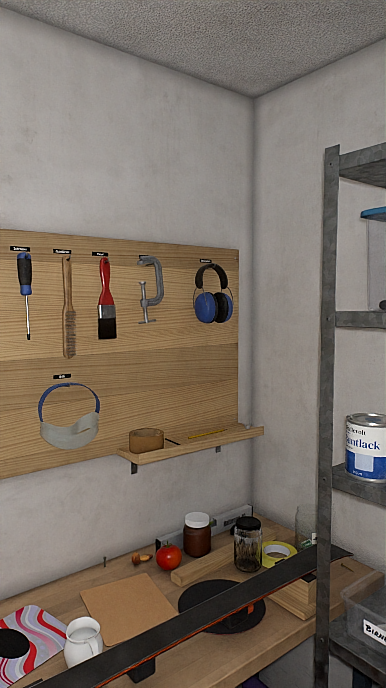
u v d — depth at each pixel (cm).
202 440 145.1
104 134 134.4
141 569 138.6
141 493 149.9
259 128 167.1
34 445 126.0
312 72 148.9
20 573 127.8
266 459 173.3
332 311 99.0
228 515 162.1
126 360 141.4
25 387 123.5
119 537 146.0
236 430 160.5
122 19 120.9
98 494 140.6
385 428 95.8
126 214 140.2
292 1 114.0
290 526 166.2
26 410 124.1
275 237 164.1
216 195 160.6
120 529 146.1
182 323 153.2
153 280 145.3
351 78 138.6
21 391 122.9
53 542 133.0
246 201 169.2
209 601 109.4
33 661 103.3
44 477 130.1
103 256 134.6
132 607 120.9
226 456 171.4
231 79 153.3
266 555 141.3
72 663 97.2
